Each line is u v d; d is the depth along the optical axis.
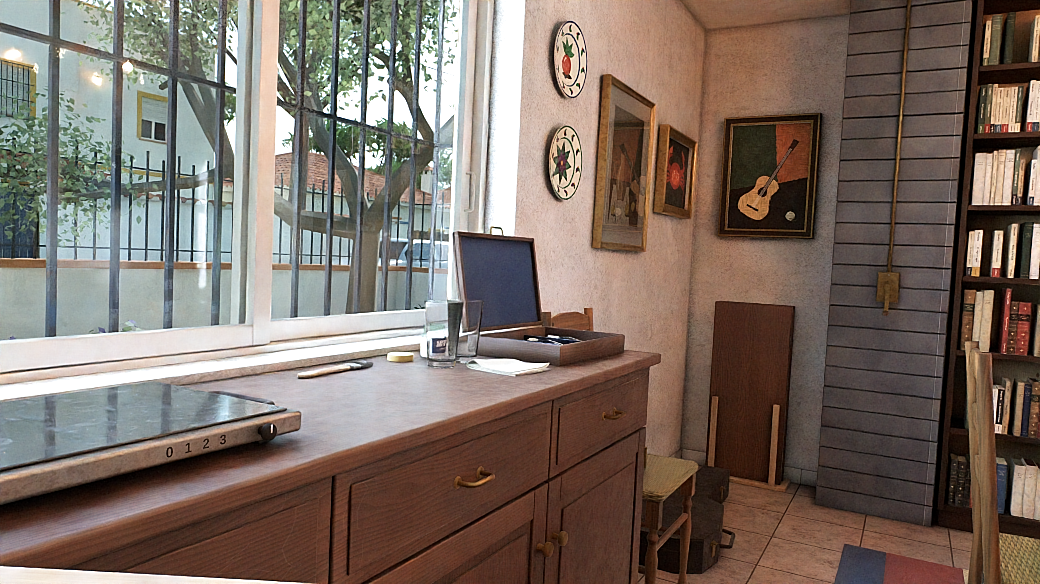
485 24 2.269
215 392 1.072
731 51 3.980
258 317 1.554
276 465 0.833
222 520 0.775
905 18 3.278
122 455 0.732
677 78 3.648
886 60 3.316
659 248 3.577
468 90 2.266
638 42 3.128
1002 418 3.175
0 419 0.813
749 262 3.960
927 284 3.261
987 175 3.180
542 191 2.427
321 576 0.915
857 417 3.416
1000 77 3.251
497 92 2.294
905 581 2.673
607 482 1.798
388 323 1.996
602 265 2.938
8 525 0.626
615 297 3.091
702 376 4.103
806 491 3.723
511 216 2.280
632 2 3.034
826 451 3.486
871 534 3.153
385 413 1.126
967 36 3.159
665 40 3.444
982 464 1.644
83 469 0.698
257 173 1.528
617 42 2.919
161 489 0.735
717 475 3.474
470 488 1.213
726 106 4.000
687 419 4.152
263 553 0.823
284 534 0.850
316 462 0.864
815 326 3.801
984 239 3.411
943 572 2.771
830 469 3.475
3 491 0.637
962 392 3.469
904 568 2.792
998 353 3.162
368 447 0.946
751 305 3.788
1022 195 3.334
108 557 0.665
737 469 3.844
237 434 0.857
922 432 3.285
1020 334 3.137
